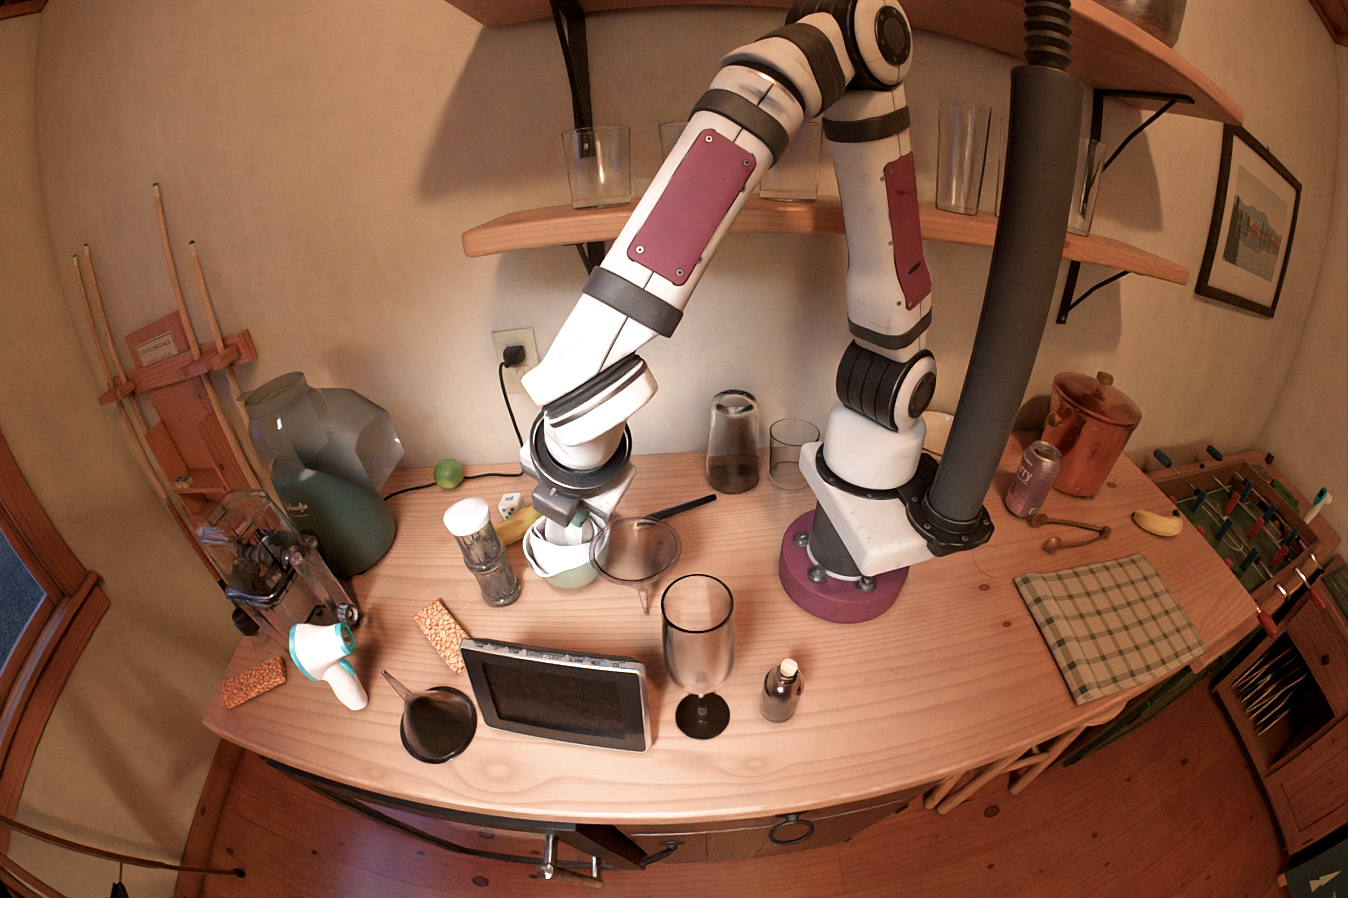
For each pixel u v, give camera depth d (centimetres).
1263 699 62.8
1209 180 49.3
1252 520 67.4
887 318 34.3
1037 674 42.0
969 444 33.9
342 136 47.6
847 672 46.7
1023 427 85.1
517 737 41.2
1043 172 21.1
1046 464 57.3
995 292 27.8
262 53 35.6
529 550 56.6
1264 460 91.3
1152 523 55.1
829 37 19.1
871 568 39.4
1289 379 78.5
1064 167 20.3
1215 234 54.5
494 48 44.5
